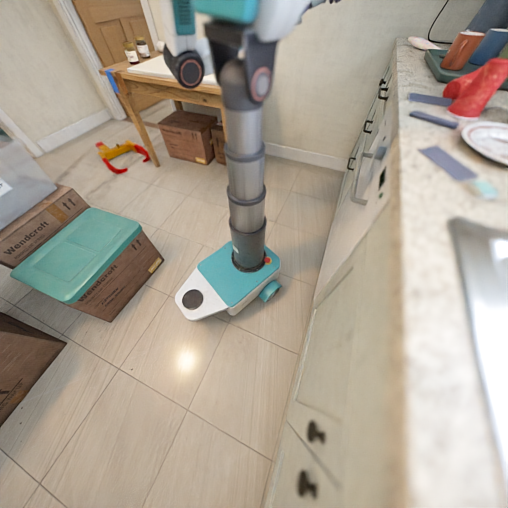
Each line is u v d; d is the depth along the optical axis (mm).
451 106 543
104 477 754
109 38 2103
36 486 741
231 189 649
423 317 227
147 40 2436
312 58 1376
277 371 953
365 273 448
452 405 181
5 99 1727
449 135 475
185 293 940
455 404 181
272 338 1039
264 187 694
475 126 466
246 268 1011
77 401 887
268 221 1520
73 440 813
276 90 1607
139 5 2229
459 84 559
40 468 768
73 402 885
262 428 835
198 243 1399
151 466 771
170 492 733
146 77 1220
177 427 837
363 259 493
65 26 1887
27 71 1791
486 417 176
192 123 1770
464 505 147
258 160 552
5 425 840
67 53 1995
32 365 890
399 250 292
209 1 330
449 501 148
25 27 1703
